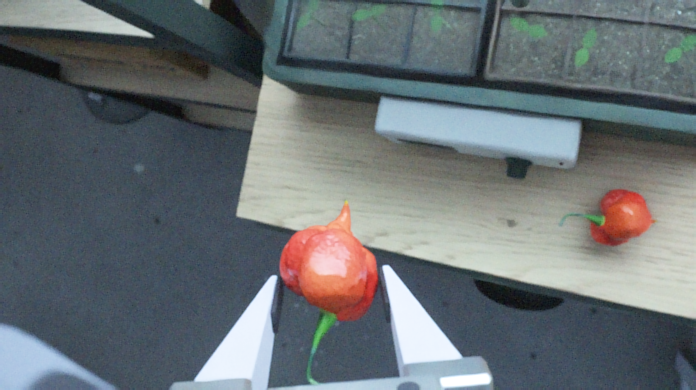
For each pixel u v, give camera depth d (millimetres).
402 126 471
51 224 1790
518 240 487
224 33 577
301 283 237
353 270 234
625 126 418
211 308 1572
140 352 1639
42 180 1817
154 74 1053
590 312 1252
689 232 444
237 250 1560
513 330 1303
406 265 1398
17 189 1853
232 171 1584
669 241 448
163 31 512
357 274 235
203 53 574
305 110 565
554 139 431
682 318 462
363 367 1415
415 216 519
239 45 603
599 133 473
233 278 1557
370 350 1412
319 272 232
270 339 230
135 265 1669
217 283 1572
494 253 493
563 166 458
